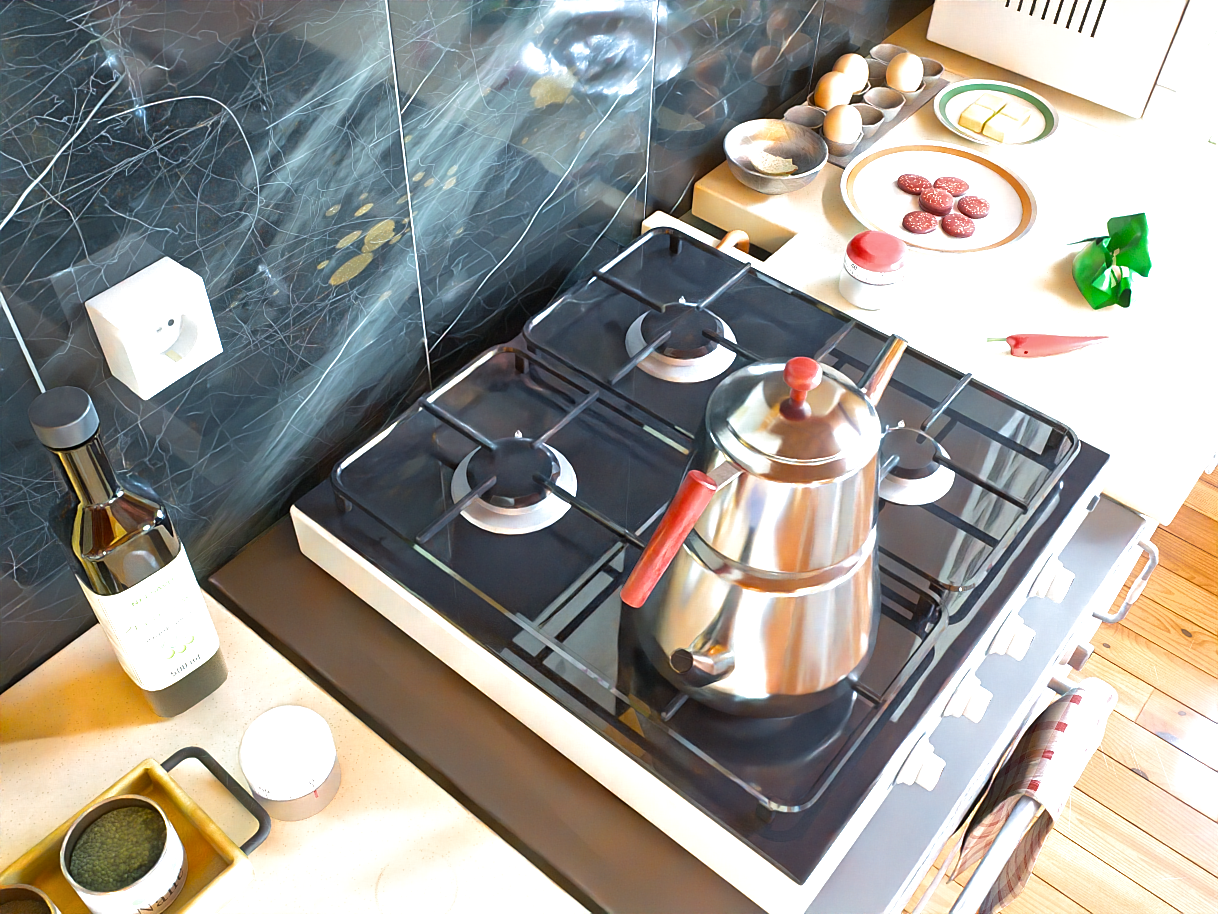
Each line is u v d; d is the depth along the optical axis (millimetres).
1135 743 1890
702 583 745
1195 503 2237
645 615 811
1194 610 2069
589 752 846
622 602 900
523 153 1074
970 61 1553
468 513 951
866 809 800
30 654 894
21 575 849
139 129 744
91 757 852
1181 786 1841
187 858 797
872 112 1424
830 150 1386
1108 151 1416
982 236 1281
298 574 1010
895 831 866
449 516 913
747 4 1256
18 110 675
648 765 809
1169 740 1895
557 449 1006
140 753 855
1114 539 1057
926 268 1256
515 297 1180
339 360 1011
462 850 812
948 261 1265
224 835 787
